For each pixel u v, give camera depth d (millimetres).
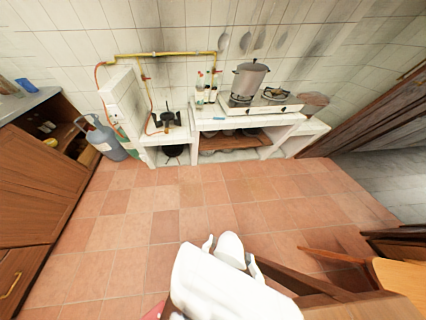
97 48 854
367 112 904
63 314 731
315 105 973
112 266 874
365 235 939
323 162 1466
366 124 1031
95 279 828
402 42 923
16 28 744
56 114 1232
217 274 171
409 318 242
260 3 744
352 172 1364
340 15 820
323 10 793
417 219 1038
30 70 931
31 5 678
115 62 911
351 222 1031
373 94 1082
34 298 775
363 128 1077
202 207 1137
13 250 701
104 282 818
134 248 939
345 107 1274
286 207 1124
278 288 786
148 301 759
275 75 1120
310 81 1198
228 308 142
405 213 1071
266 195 1203
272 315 139
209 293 152
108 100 674
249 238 969
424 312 453
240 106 861
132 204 1167
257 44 914
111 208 1145
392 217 1052
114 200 1196
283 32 868
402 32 920
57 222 948
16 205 729
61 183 998
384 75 1016
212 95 1021
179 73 1035
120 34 805
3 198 680
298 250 913
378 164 1431
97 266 873
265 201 1165
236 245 209
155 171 1420
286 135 1098
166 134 1038
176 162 1443
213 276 168
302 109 1050
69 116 1264
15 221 719
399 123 1111
